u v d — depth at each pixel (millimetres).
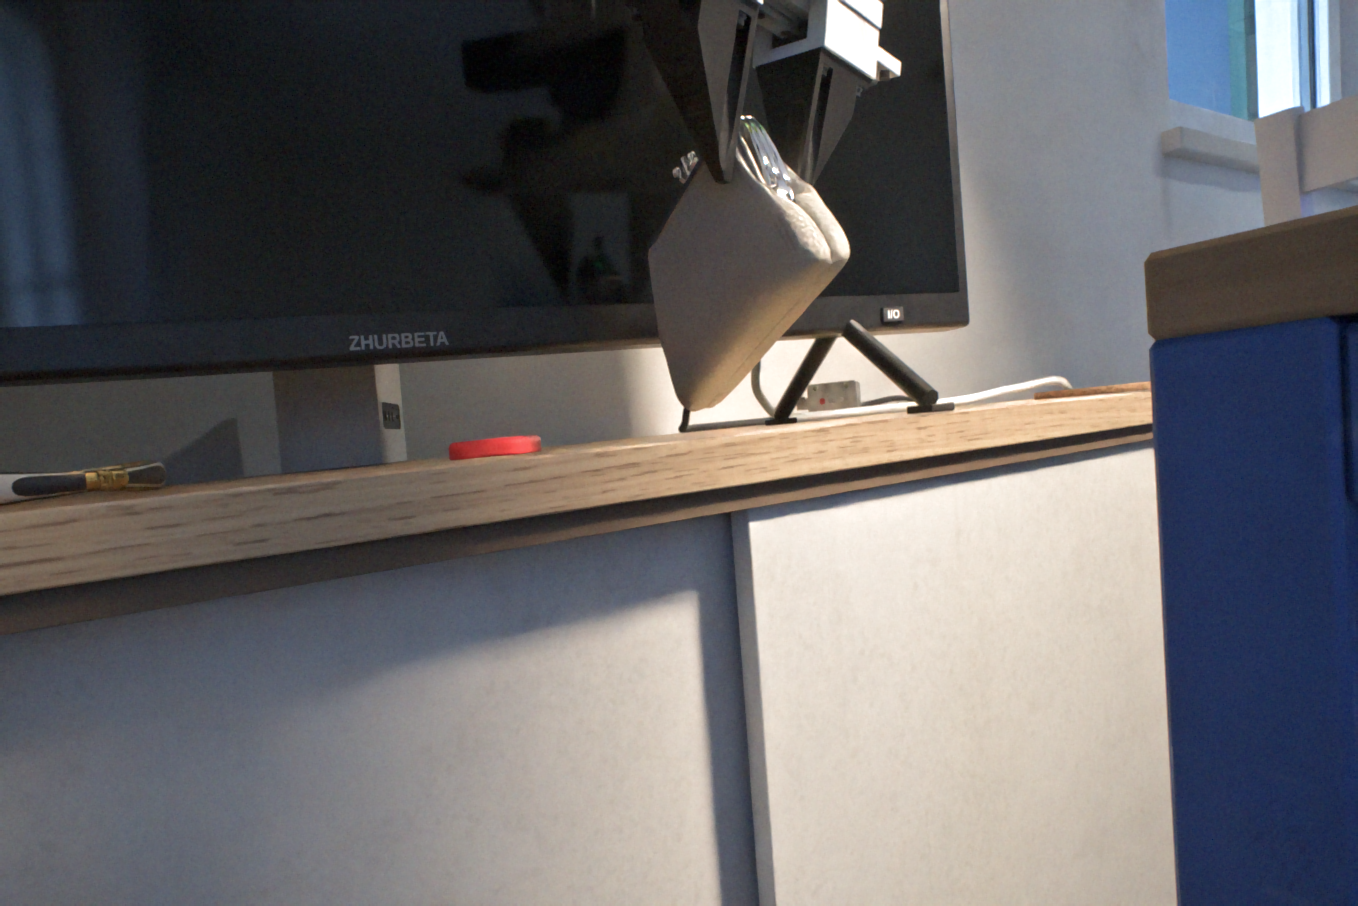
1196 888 165
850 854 357
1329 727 144
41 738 218
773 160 334
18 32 353
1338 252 137
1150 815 496
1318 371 141
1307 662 146
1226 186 1359
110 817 226
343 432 501
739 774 346
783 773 336
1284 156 877
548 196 436
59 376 361
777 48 364
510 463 264
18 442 493
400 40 408
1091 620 462
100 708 225
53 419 502
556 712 300
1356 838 143
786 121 361
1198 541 159
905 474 371
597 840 309
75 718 222
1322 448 141
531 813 295
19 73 353
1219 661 158
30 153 355
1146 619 495
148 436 529
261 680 247
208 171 379
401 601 270
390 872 267
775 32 358
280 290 391
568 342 442
